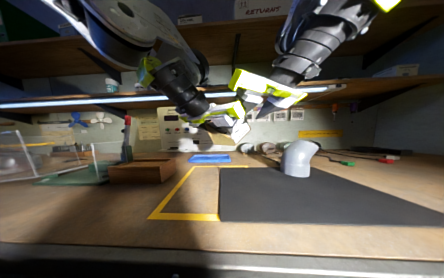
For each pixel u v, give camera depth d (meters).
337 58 0.626
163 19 0.118
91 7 0.082
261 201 0.177
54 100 0.511
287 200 0.177
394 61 0.579
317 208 0.157
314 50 0.121
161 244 0.114
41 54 0.544
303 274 0.088
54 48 0.510
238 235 0.121
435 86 0.472
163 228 0.133
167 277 0.097
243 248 0.107
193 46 0.521
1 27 0.486
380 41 0.522
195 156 0.555
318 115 0.672
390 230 0.122
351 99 0.649
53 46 0.499
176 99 0.162
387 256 0.097
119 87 0.727
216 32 0.453
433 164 0.341
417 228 0.124
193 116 0.195
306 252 0.102
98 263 0.100
